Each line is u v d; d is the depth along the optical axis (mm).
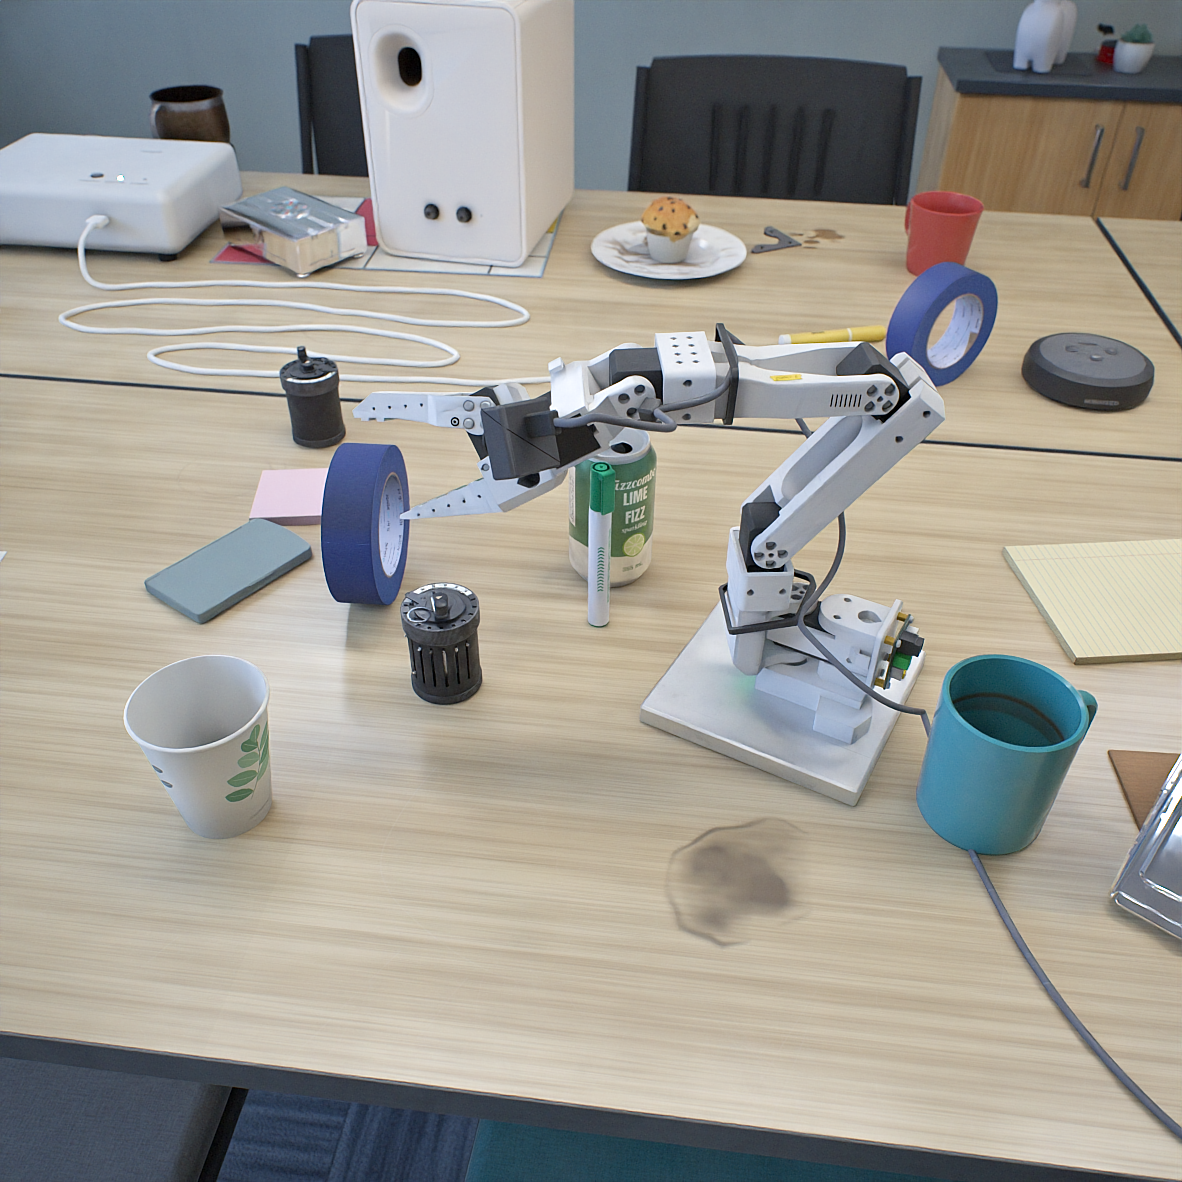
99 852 653
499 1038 563
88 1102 807
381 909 624
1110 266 1411
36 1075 823
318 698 759
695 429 1062
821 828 675
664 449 1032
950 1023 573
